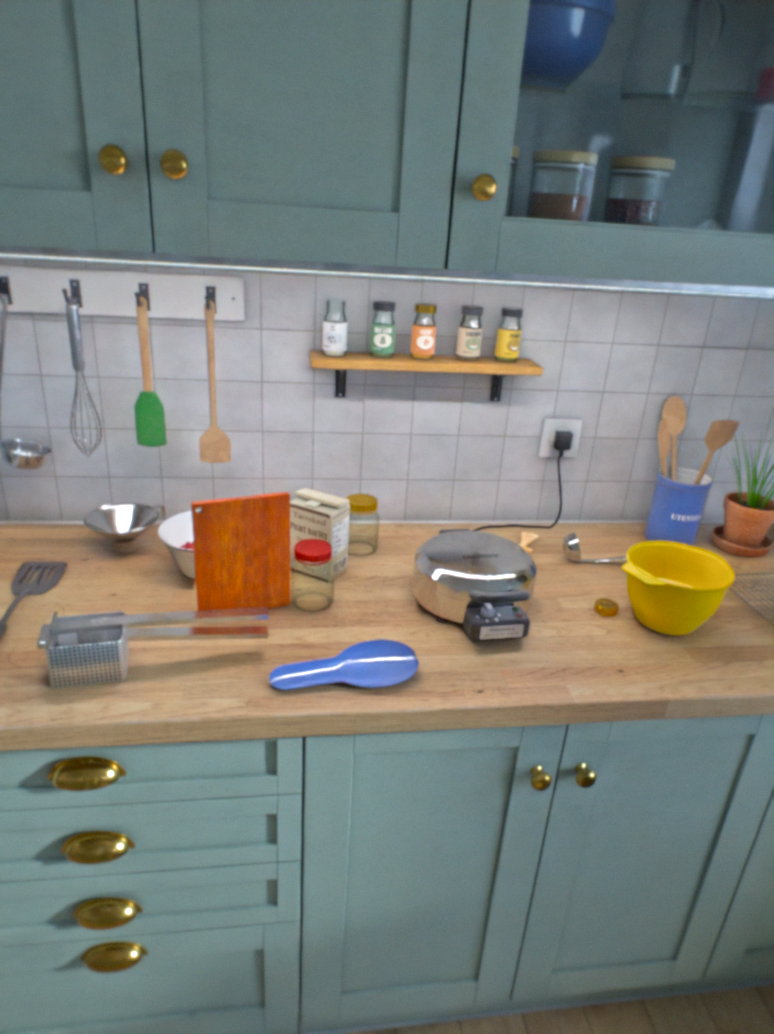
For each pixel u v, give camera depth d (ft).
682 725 3.673
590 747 3.644
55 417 4.407
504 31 2.953
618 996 4.985
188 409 4.503
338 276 4.296
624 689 3.448
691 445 5.124
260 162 3.049
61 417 4.412
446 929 4.126
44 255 3.169
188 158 2.982
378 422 4.717
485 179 3.085
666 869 4.182
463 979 4.346
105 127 2.895
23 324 4.159
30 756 3.208
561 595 4.248
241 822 3.555
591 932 4.332
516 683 3.436
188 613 3.372
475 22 2.925
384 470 4.867
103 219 3.032
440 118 3.053
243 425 4.596
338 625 3.796
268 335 4.382
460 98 3.077
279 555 3.797
